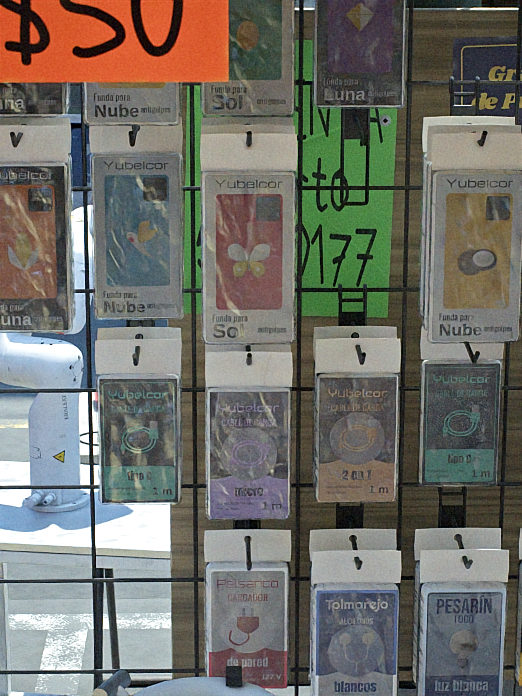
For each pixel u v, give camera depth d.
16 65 0.742
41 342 3.271
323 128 1.777
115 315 1.671
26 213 1.607
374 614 1.684
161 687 1.516
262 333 1.604
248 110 1.589
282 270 1.590
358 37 1.610
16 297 1.627
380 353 1.655
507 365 1.741
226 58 0.743
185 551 1.888
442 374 1.692
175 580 1.785
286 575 1.723
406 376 1.845
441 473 1.718
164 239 1.653
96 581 1.783
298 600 1.798
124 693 1.498
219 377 1.619
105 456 1.667
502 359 1.843
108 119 1.552
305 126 1.776
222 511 1.646
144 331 1.681
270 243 1.583
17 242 1.614
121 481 1.674
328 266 1.813
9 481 3.473
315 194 1.794
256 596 1.727
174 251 1.656
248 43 1.574
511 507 1.884
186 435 1.855
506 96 1.773
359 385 1.655
